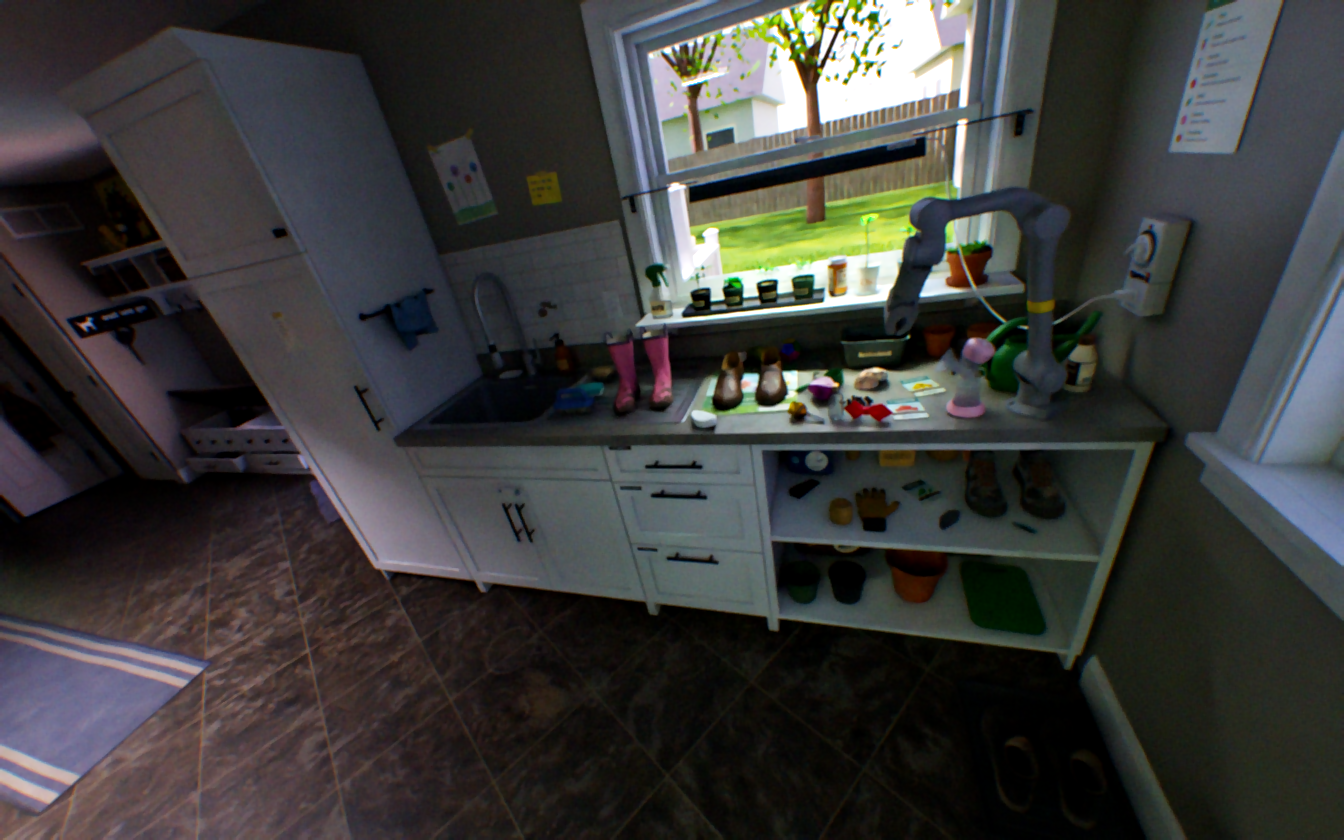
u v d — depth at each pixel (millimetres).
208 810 1685
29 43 1709
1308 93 748
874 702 1547
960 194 1523
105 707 2201
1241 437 866
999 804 1261
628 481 1655
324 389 1920
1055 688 1476
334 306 1684
